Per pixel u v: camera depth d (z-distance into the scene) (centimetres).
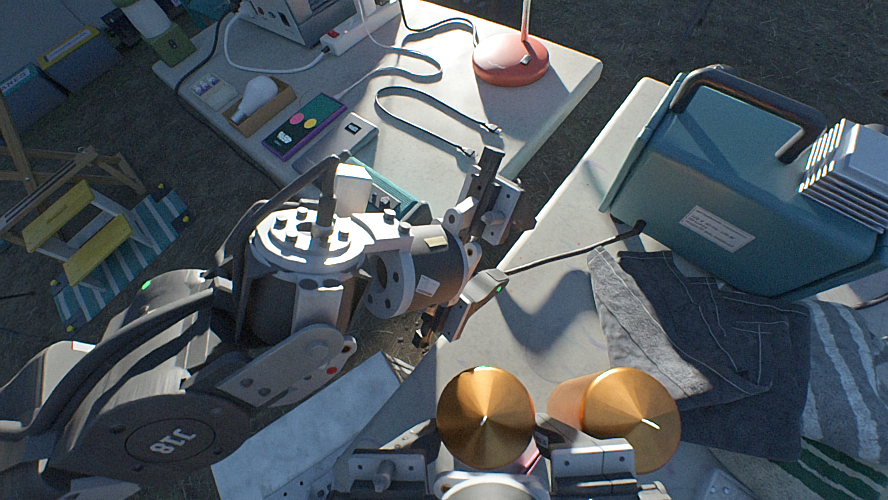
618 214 38.9
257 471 55.6
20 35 212.3
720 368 25.8
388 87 58.6
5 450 11.6
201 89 65.4
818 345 26.8
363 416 58.3
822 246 23.8
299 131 54.9
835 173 21.7
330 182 14.8
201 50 76.8
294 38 68.2
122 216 136.0
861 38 153.6
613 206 38.9
